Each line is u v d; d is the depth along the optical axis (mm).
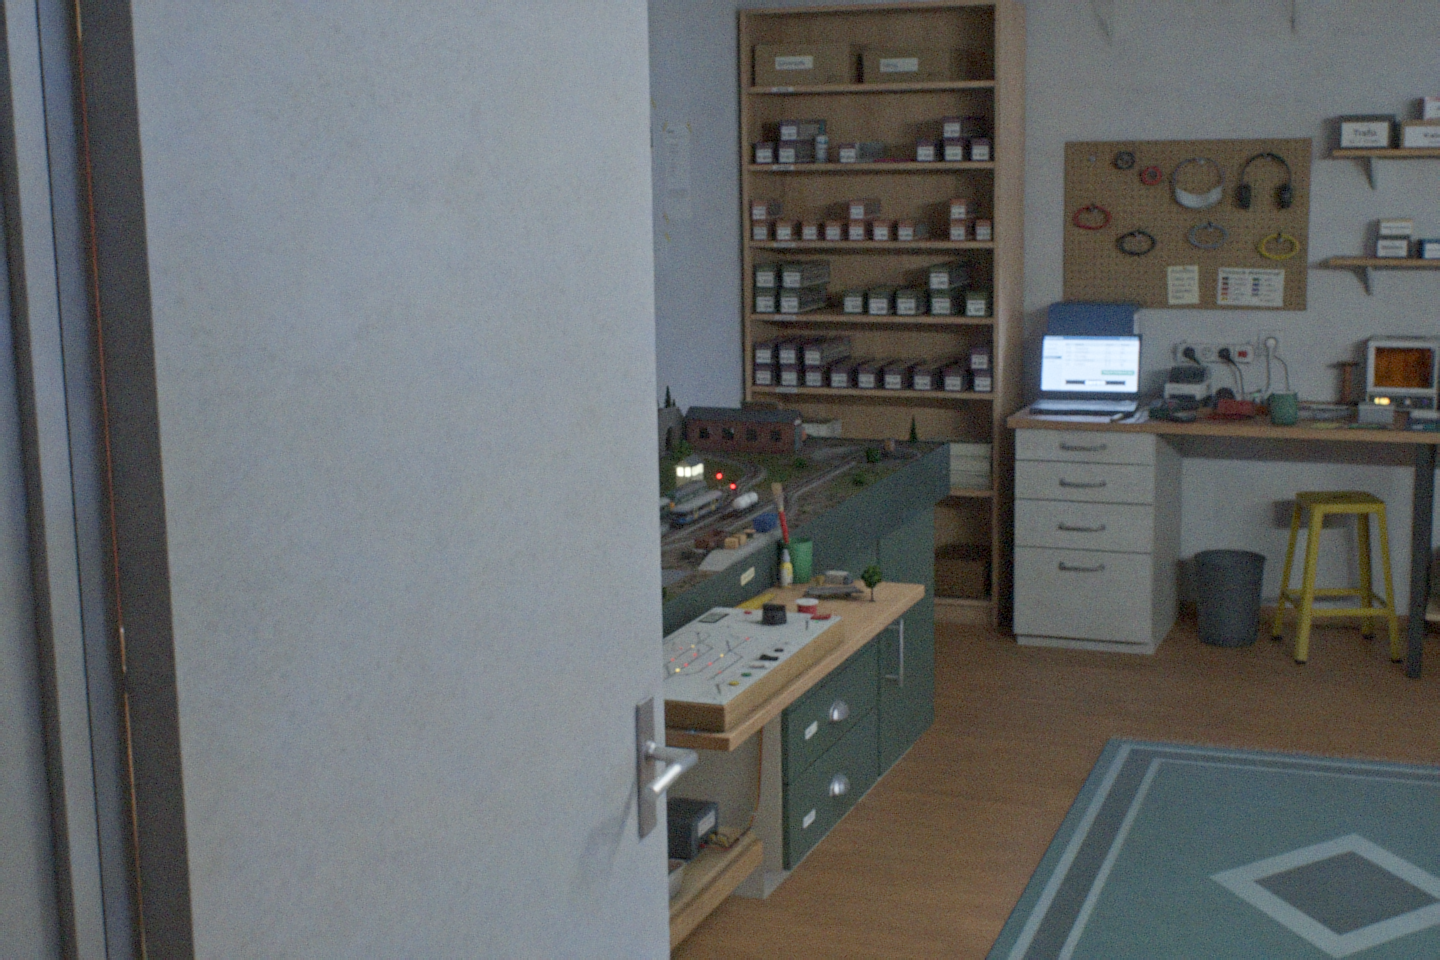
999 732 5640
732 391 6937
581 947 2021
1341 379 6615
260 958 1454
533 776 1894
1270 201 6586
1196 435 6820
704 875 4111
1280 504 6755
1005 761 5382
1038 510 6432
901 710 5186
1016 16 6655
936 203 6994
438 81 1659
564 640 1950
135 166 1285
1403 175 6441
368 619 1584
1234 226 6641
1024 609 6503
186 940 1375
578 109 1931
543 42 1850
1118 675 6199
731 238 6861
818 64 6755
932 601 5422
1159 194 6713
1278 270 6612
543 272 1870
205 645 1373
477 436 1753
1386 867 4556
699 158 6560
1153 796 5066
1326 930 4209
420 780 1678
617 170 2029
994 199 6563
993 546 6759
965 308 6917
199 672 1367
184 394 1338
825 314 6890
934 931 4255
